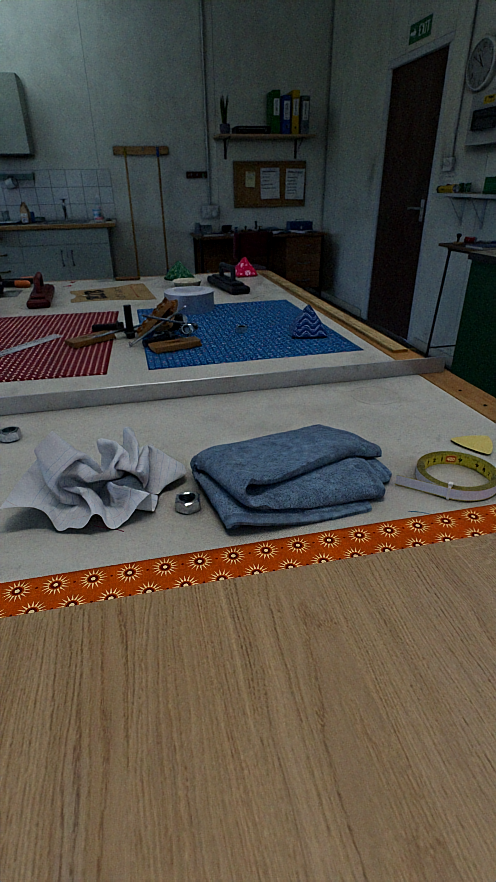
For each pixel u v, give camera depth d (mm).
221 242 5326
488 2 2787
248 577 400
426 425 653
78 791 260
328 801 254
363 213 4548
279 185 5242
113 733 288
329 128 5058
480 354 2312
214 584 394
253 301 1368
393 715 295
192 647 340
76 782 264
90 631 354
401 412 691
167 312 1062
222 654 335
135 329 1117
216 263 5415
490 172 2924
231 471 470
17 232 4430
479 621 357
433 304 3640
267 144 5050
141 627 357
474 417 672
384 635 347
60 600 383
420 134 3581
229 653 336
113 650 339
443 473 544
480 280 2253
